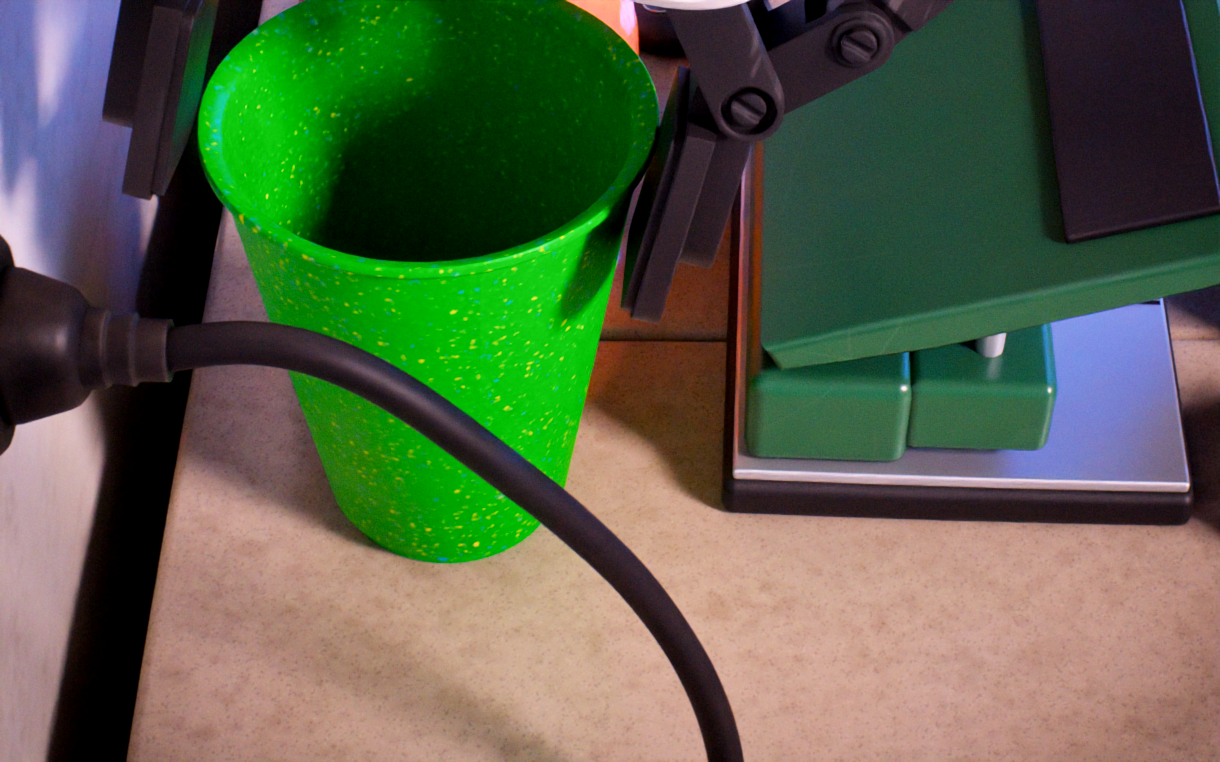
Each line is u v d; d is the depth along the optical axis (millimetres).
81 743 499
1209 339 545
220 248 562
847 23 403
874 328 469
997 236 477
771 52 406
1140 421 505
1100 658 470
